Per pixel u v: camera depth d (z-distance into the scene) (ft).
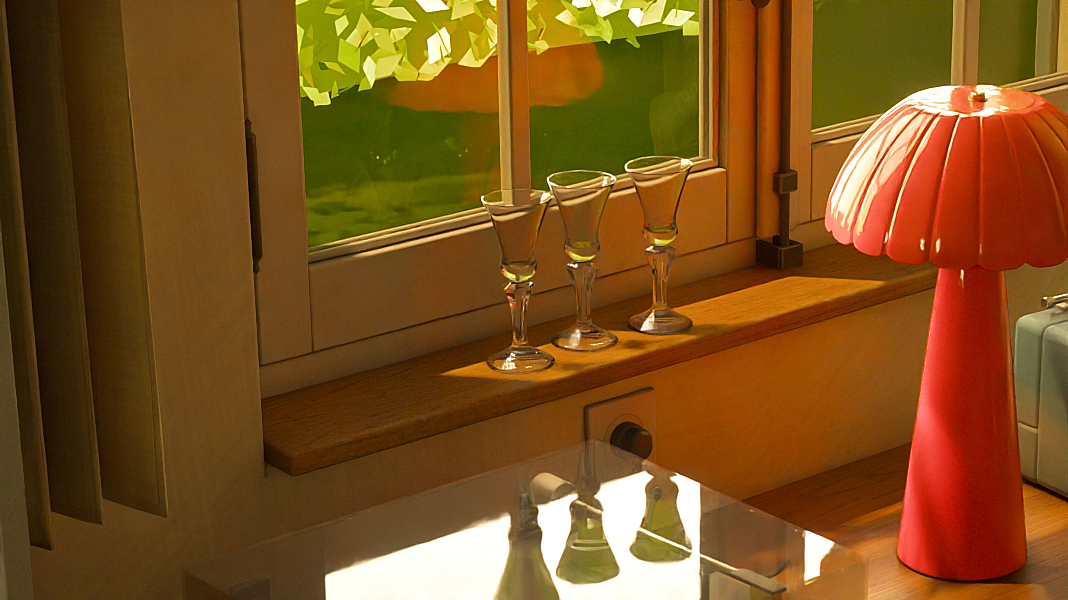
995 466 7.570
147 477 6.583
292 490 7.212
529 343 7.879
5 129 6.067
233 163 6.824
